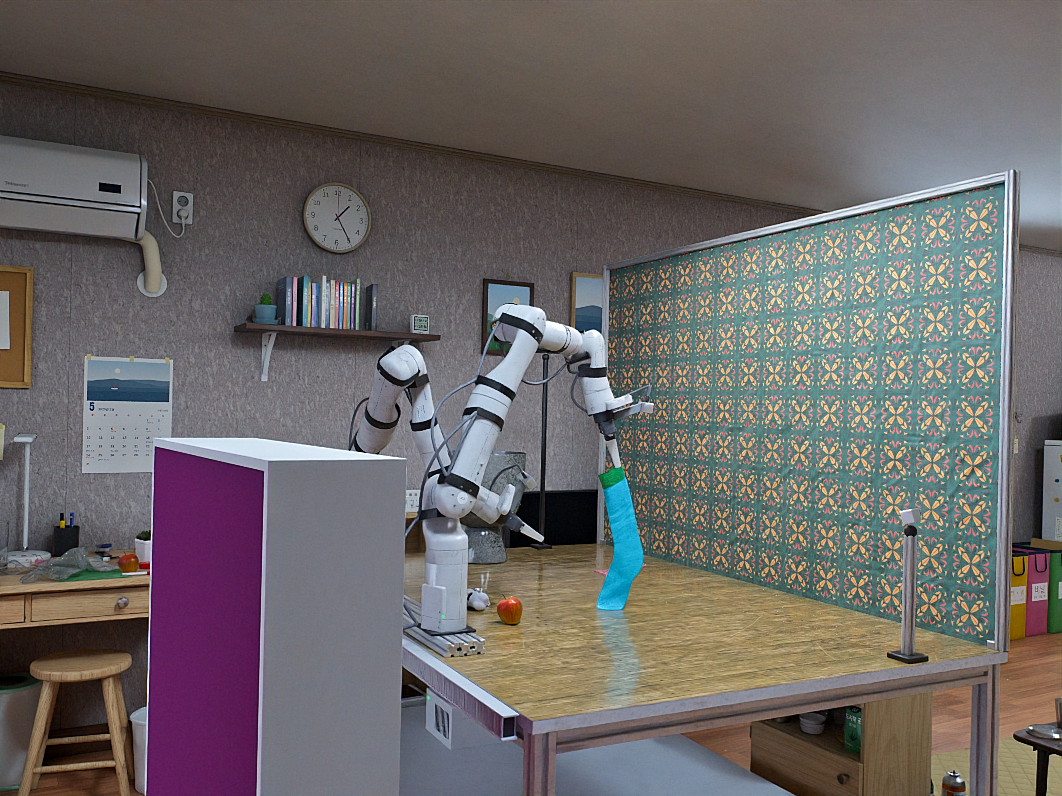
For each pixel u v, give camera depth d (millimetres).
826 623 2353
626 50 2932
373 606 1039
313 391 3827
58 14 2758
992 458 2157
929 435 2312
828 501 2605
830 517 2597
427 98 3437
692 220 4772
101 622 3451
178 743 1278
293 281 3618
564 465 4416
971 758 2130
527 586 2745
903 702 2811
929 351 2317
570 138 3905
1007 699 4345
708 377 3088
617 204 4547
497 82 3250
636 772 2758
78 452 3408
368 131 3872
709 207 4825
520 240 4288
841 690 1899
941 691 4447
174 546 1321
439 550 2028
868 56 2935
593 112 3555
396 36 2864
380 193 3959
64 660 3016
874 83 3173
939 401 2288
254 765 992
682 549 3193
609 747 2956
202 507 1196
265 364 3705
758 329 2876
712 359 3071
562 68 3101
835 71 3070
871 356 2480
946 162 4138
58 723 3385
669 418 3276
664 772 2763
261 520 989
